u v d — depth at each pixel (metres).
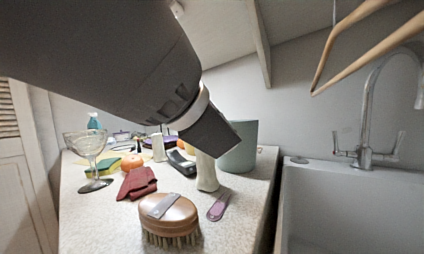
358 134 0.392
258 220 0.166
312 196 0.395
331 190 0.364
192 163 0.332
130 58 0.059
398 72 0.326
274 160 0.385
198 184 0.247
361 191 0.324
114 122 1.099
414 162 0.328
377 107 0.359
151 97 0.077
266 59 0.416
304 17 0.356
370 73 0.308
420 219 0.265
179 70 0.080
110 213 0.192
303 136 0.491
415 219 0.269
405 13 0.305
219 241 0.140
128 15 0.052
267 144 0.584
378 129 0.363
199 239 0.144
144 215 0.141
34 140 0.646
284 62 0.496
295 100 0.492
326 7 0.321
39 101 0.711
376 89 0.356
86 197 0.238
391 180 0.290
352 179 0.334
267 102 0.559
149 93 0.074
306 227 0.409
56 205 0.769
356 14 0.115
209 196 0.228
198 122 0.122
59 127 0.811
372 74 0.306
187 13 0.325
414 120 0.320
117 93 0.068
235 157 0.302
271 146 0.558
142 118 0.090
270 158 0.406
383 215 0.300
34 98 0.694
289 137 0.523
